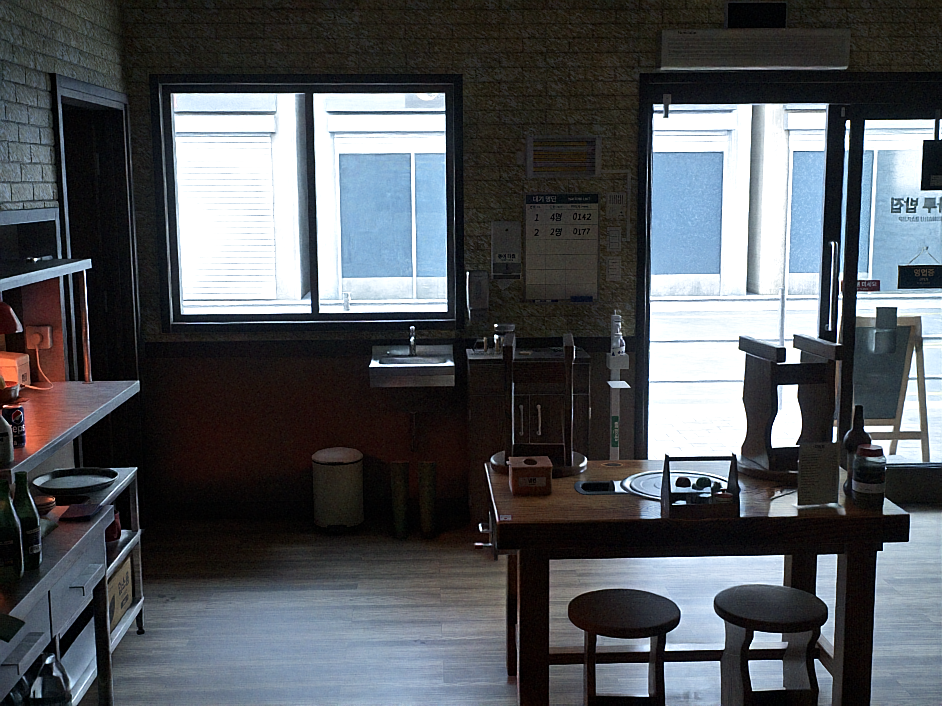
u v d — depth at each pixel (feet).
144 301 18.641
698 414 27.518
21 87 13.358
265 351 18.784
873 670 13.171
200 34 18.059
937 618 14.716
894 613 14.887
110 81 17.127
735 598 11.407
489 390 17.914
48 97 14.294
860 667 11.446
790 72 18.493
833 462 11.271
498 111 18.445
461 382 19.073
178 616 14.922
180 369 18.832
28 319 14.440
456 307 18.813
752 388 12.617
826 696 12.515
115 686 12.874
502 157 18.552
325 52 18.207
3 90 12.778
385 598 15.503
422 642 14.019
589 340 18.997
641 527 10.924
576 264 18.823
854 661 11.434
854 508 11.236
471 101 18.399
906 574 16.346
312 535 18.285
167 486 19.114
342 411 19.057
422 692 12.653
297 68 18.208
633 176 18.692
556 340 18.972
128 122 17.850
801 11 18.440
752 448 12.671
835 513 11.071
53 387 14.140
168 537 18.242
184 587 15.986
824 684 12.810
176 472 19.086
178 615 14.957
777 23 18.299
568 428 12.585
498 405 17.957
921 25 18.538
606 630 10.702
